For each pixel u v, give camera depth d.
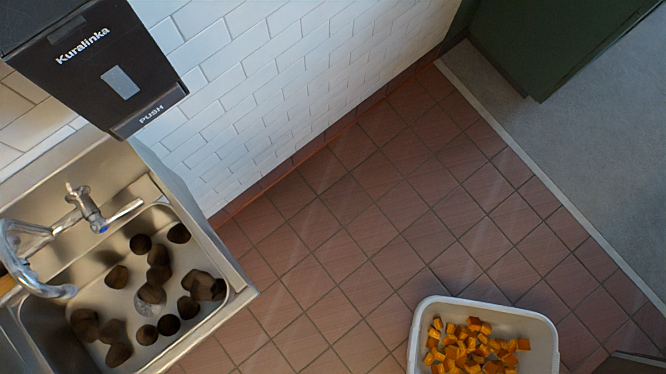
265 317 1.745
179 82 0.700
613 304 1.767
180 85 0.721
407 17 1.360
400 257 1.796
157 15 0.682
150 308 1.035
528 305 1.763
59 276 0.932
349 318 1.747
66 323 1.017
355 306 1.757
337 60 1.273
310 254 1.797
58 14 0.459
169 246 1.065
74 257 0.925
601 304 1.766
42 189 0.766
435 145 1.889
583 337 1.741
